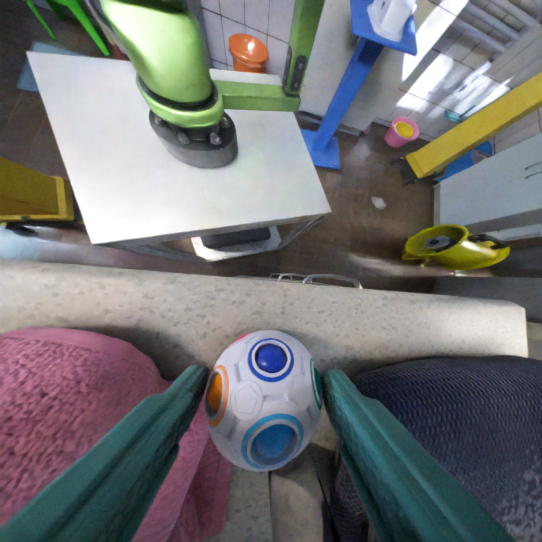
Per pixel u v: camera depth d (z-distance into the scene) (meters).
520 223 1.028
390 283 1.207
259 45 0.922
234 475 0.105
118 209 0.273
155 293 0.106
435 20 0.682
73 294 0.096
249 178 0.332
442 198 1.306
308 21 0.190
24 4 0.873
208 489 0.097
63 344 0.068
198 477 0.095
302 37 0.203
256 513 0.105
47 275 0.095
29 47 0.856
